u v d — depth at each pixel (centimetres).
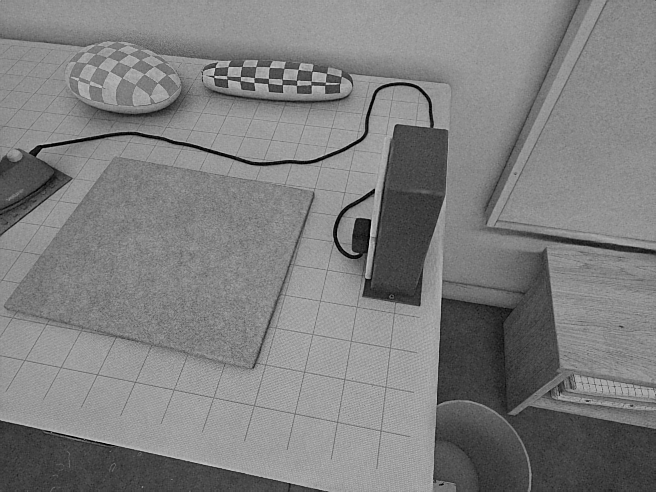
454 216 124.8
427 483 46.8
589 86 80.8
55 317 57.3
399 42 86.1
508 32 80.6
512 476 105.2
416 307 58.8
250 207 67.7
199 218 66.6
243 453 48.7
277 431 49.9
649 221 105.2
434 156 45.3
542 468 127.9
